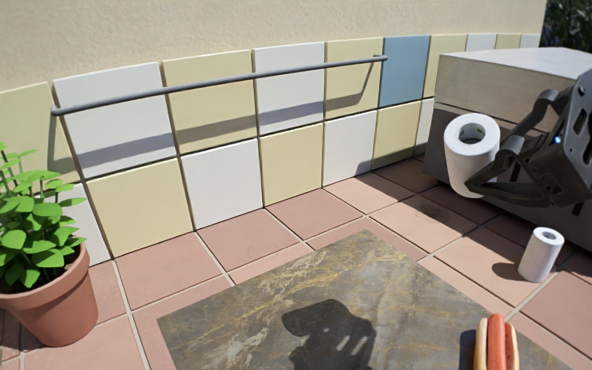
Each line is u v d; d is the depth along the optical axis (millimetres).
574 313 435
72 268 393
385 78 730
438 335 426
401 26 700
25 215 359
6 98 404
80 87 447
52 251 379
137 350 430
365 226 645
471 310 456
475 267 531
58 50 420
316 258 568
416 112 834
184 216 628
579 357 376
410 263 546
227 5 507
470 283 502
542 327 426
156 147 543
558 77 474
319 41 619
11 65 398
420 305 470
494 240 587
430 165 752
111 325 467
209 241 627
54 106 434
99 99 467
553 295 467
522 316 441
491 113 593
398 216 668
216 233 648
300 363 404
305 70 577
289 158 694
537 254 472
